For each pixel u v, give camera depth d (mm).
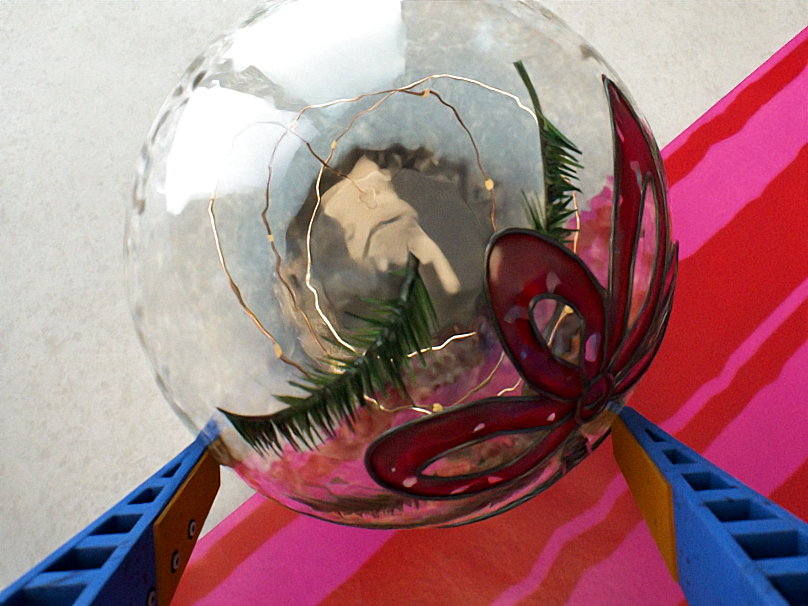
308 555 204
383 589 201
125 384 223
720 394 230
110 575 103
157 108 266
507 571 205
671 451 133
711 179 264
